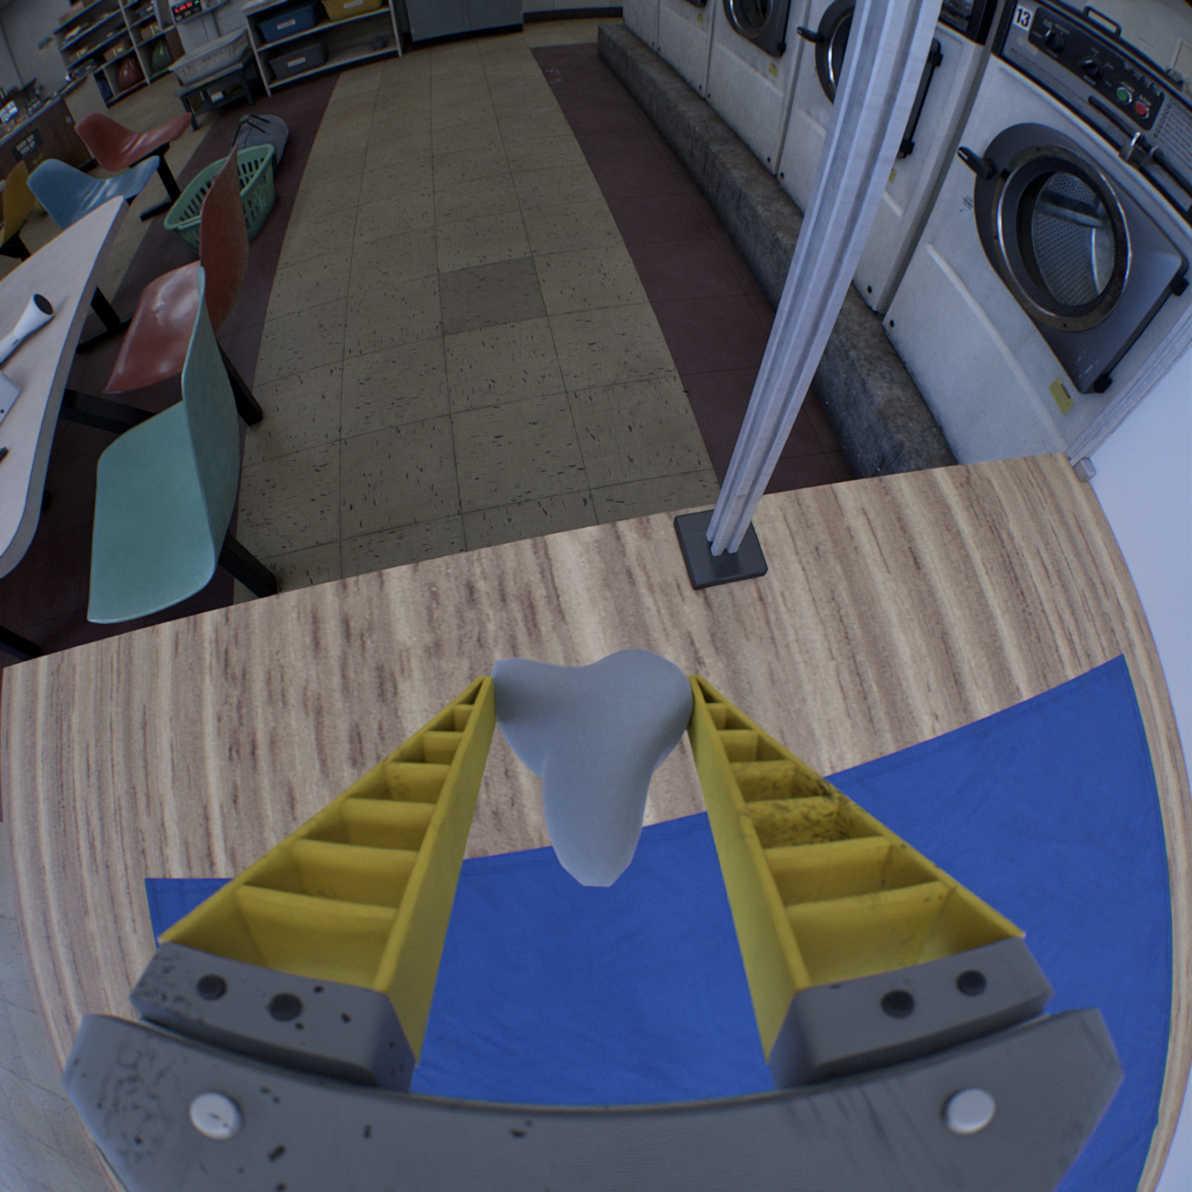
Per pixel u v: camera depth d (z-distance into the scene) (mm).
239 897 78
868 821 97
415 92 2418
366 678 449
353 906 79
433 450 1505
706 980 368
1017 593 469
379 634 462
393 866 92
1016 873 382
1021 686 439
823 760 424
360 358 1633
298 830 95
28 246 2357
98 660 453
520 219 1865
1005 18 478
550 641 459
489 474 1476
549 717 159
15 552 621
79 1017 323
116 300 1881
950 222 963
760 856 91
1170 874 360
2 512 626
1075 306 713
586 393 1563
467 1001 364
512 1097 335
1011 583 473
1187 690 400
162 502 968
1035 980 55
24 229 2528
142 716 435
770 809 105
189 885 385
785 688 444
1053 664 444
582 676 156
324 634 462
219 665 452
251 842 402
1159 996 309
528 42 2715
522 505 1444
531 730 162
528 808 416
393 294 1733
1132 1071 279
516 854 403
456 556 484
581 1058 348
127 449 990
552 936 382
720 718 146
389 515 1440
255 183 1767
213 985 58
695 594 471
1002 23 494
